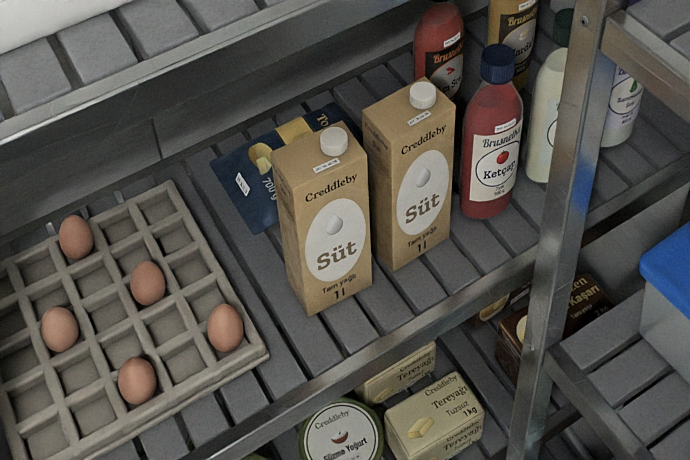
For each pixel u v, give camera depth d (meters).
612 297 1.668
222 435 0.934
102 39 0.631
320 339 1.004
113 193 1.176
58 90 0.596
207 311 1.029
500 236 1.091
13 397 0.968
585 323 1.422
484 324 1.555
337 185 0.913
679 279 0.938
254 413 0.950
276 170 0.918
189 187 1.174
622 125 1.149
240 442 0.931
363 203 0.951
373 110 0.952
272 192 1.115
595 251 1.663
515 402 1.148
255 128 1.243
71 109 0.586
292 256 0.988
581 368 1.007
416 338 1.010
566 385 1.012
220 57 0.627
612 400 0.977
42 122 0.579
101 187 1.218
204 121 1.253
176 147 1.252
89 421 0.943
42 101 0.592
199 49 0.620
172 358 0.989
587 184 0.862
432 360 1.468
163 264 1.058
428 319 1.015
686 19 0.705
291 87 1.307
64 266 1.065
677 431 0.948
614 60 0.727
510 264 1.060
